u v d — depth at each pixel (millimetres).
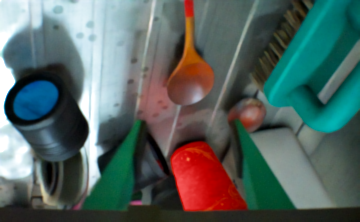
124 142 164
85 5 305
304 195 471
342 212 85
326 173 613
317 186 483
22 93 325
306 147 617
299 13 384
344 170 574
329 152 600
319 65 383
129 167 148
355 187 557
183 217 86
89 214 87
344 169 574
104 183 136
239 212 87
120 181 137
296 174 488
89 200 126
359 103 339
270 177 137
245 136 167
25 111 314
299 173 489
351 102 339
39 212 88
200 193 451
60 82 324
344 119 353
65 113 316
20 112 315
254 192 129
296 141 523
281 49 394
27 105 317
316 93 421
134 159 156
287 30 379
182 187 471
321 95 516
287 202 123
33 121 308
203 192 450
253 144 160
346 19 344
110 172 142
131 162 153
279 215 86
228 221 84
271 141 513
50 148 331
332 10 329
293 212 86
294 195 469
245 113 431
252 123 435
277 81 386
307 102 386
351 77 334
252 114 431
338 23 344
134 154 156
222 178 463
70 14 306
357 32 329
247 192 144
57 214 87
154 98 416
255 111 431
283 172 487
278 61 383
